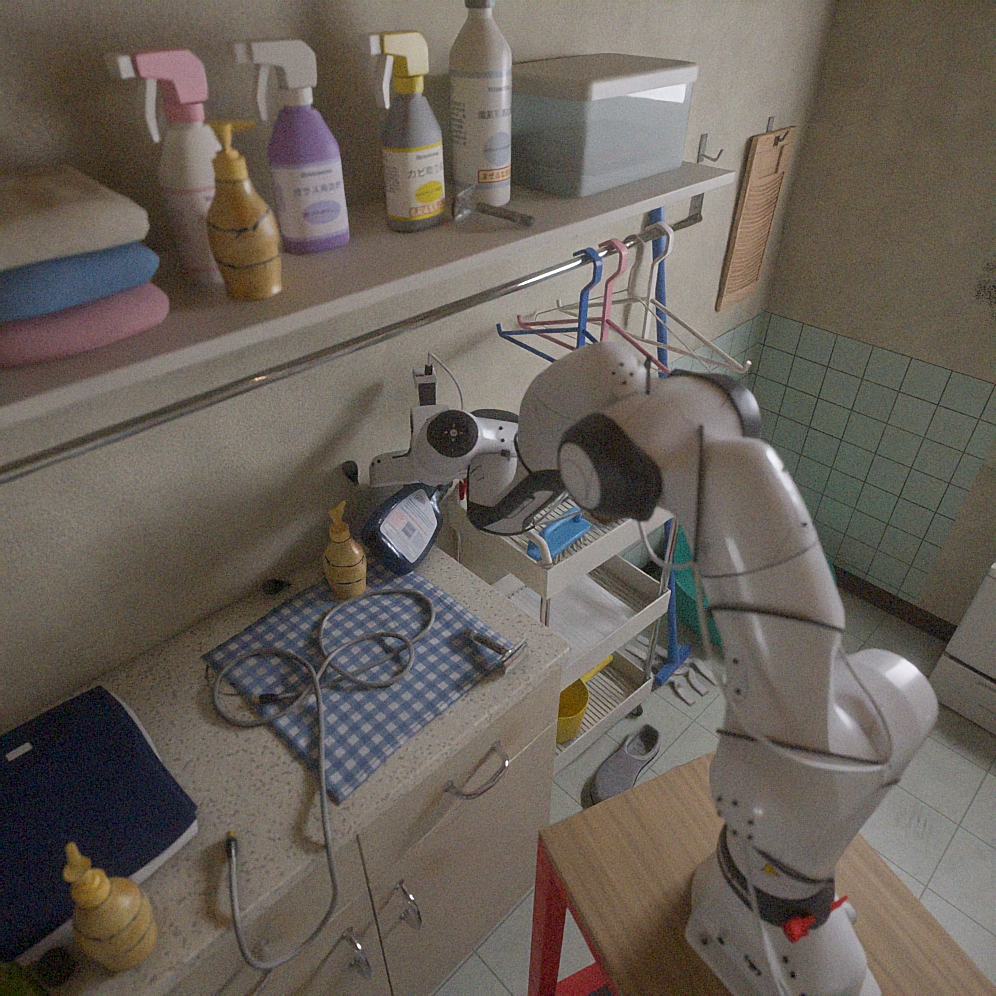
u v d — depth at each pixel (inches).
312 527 48.55
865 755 24.85
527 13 42.73
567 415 31.13
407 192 35.09
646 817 38.47
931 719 26.95
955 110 63.22
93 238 23.79
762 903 30.23
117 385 24.75
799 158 73.68
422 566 49.18
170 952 30.33
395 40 31.58
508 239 35.51
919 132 65.79
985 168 63.44
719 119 60.97
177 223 29.08
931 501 79.28
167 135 27.82
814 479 88.49
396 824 38.76
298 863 33.27
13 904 30.28
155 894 32.17
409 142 33.84
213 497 42.03
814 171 73.60
